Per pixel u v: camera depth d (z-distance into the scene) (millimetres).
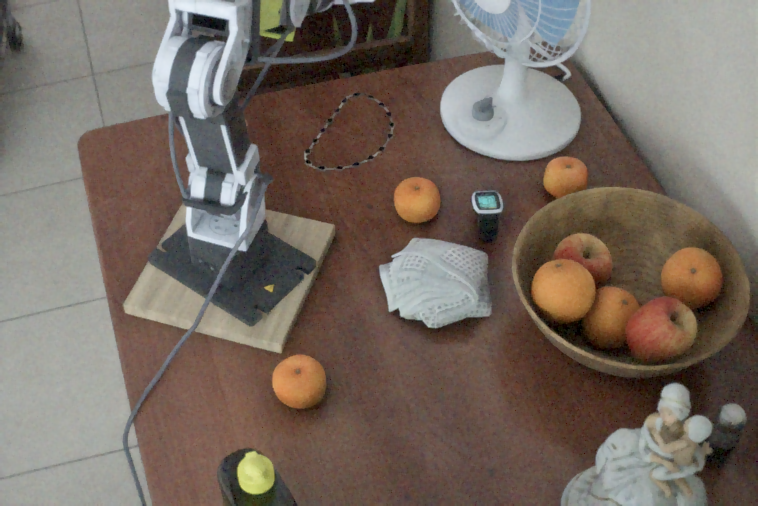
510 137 1548
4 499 2001
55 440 2096
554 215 1358
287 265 1370
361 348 1317
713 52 1344
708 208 1447
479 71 1656
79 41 2977
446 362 1305
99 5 3096
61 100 2801
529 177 1525
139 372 1287
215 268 1330
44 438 2098
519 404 1264
